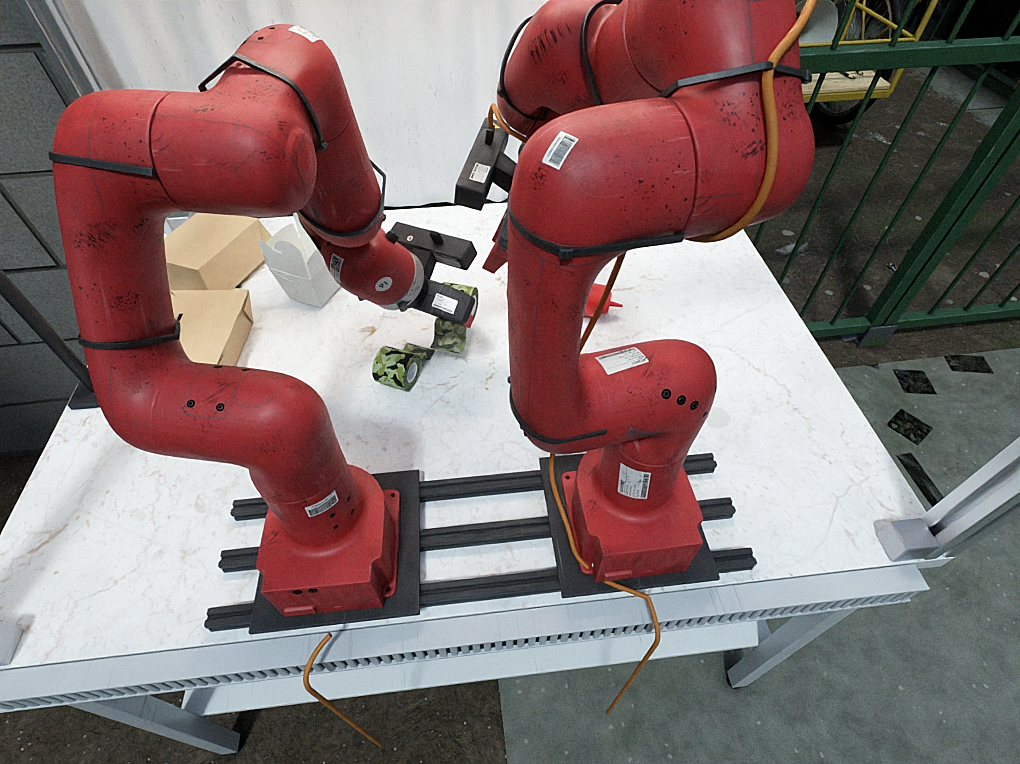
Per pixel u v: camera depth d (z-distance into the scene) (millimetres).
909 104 3128
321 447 460
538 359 364
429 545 650
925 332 1953
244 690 1027
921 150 2789
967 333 1950
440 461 743
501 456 748
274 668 584
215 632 603
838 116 2868
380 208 534
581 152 279
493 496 709
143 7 842
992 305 1897
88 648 593
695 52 296
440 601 610
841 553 660
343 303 947
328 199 492
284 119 366
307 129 394
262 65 373
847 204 2476
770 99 283
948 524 626
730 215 312
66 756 1152
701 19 290
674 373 441
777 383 831
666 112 289
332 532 542
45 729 1183
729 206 306
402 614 590
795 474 730
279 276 898
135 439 433
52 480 725
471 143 1058
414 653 614
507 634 604
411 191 1114
